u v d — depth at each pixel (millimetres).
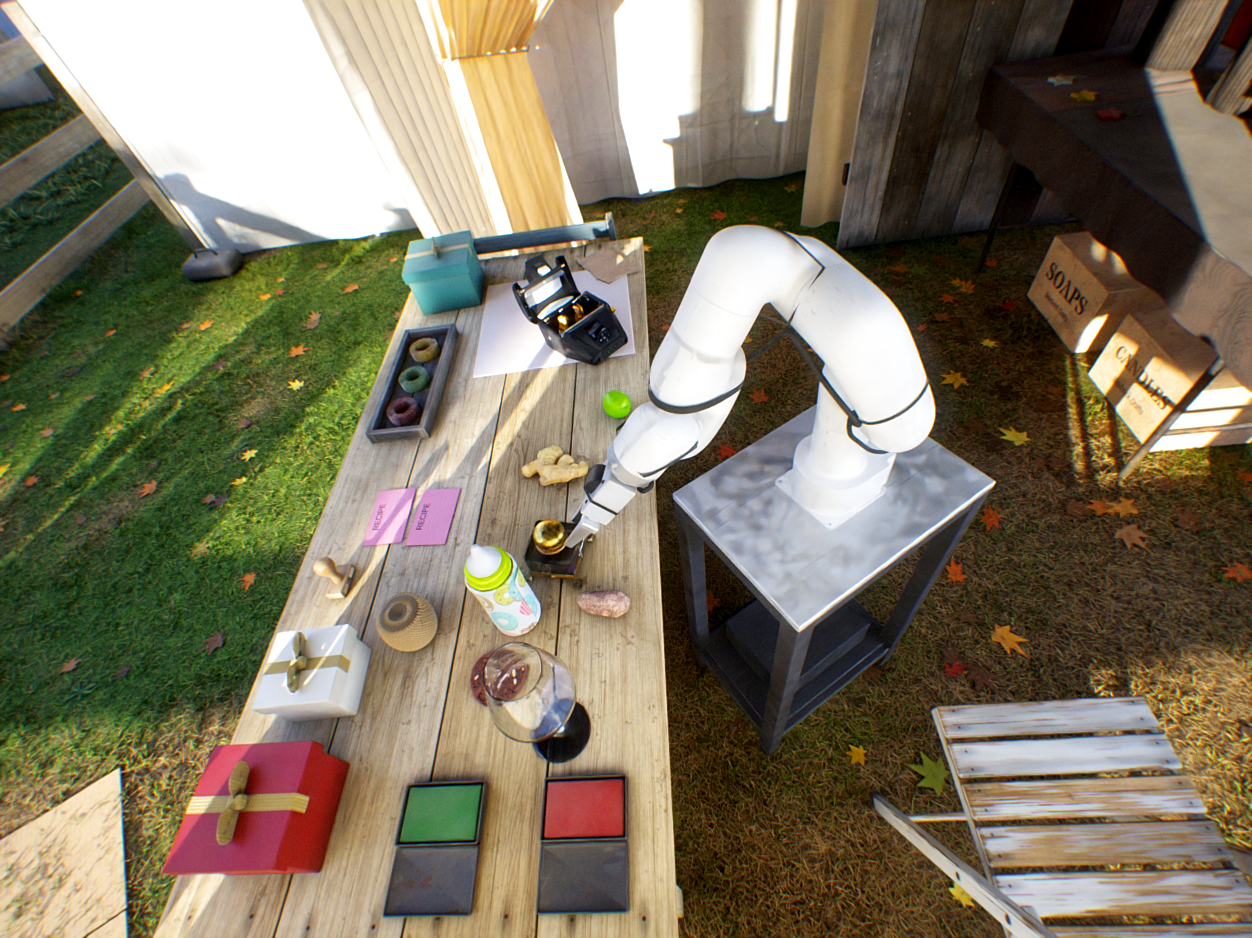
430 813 734
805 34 2726
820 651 1313
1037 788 929
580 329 1253
